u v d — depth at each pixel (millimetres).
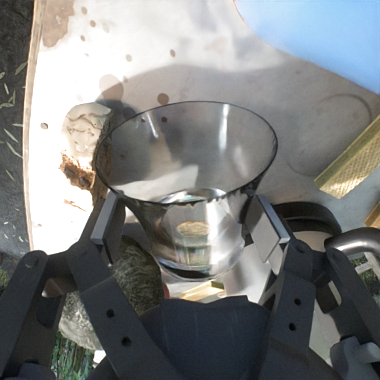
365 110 122
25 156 152
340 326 62
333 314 66
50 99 118
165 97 121
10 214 1498
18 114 868
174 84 116
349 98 117
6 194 1310
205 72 110
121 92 118
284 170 166
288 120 132
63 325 160
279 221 94
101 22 88
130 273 177
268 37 77
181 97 122
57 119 129
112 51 100
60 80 109
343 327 60
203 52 102
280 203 199
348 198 195
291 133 140
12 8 552
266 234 96
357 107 121
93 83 113
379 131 121
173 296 441
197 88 118
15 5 547
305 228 183
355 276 68
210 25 92
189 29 93
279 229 89
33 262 59
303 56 64
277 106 125
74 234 241
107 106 124
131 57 103
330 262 73
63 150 103
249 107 126
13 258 2213
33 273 58
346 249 150
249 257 190
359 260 2053
